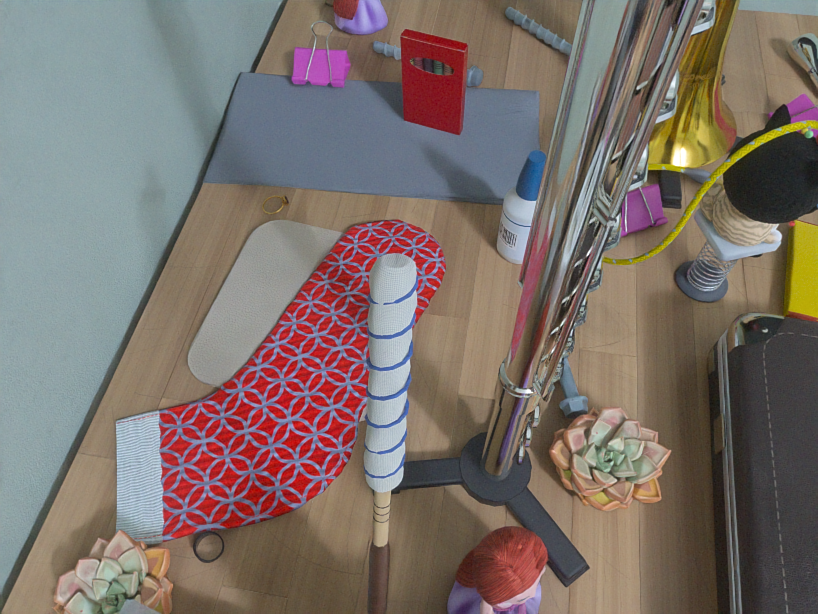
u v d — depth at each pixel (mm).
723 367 436
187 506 416
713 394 444
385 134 600
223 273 521
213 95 605
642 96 156
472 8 705
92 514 420
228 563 403
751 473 372
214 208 558
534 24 669
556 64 653
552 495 422
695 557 400
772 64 647
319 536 410
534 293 233
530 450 438
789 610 333
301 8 710
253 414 449
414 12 703
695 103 536
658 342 481
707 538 407
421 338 486
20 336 395
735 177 400
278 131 604
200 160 597
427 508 419
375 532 239
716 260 520
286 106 622
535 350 264
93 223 450
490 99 623
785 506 361
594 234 202
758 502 362
